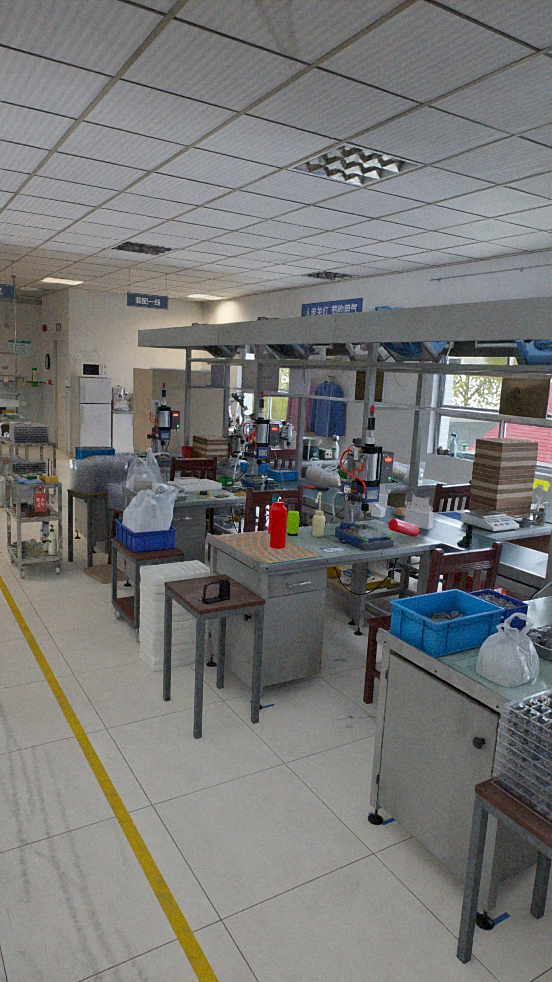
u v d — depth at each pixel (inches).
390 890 84.12
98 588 190.95
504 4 81.67
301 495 168.70
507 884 86.13
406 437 297.61
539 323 96.36
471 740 79.08
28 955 72.40
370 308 314.68
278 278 333.10
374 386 161.81
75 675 137.41
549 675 81.61
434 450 287.73
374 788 95.94
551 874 88.27
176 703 128.06
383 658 92.63
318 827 95.12
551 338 94.77
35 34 95.20
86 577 200.13
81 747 111.85
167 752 111.70
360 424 325.87
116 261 303.80
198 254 274.12
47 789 100.52
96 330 440.15
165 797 100.04
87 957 72.52
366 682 131.17
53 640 154.14
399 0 82.09
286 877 85.42
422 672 85.99
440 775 83.97
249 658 127.96
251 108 117.88
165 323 464.00
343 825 95.81
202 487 191.78
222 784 103.86
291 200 180.60
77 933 75.50
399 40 91.58
